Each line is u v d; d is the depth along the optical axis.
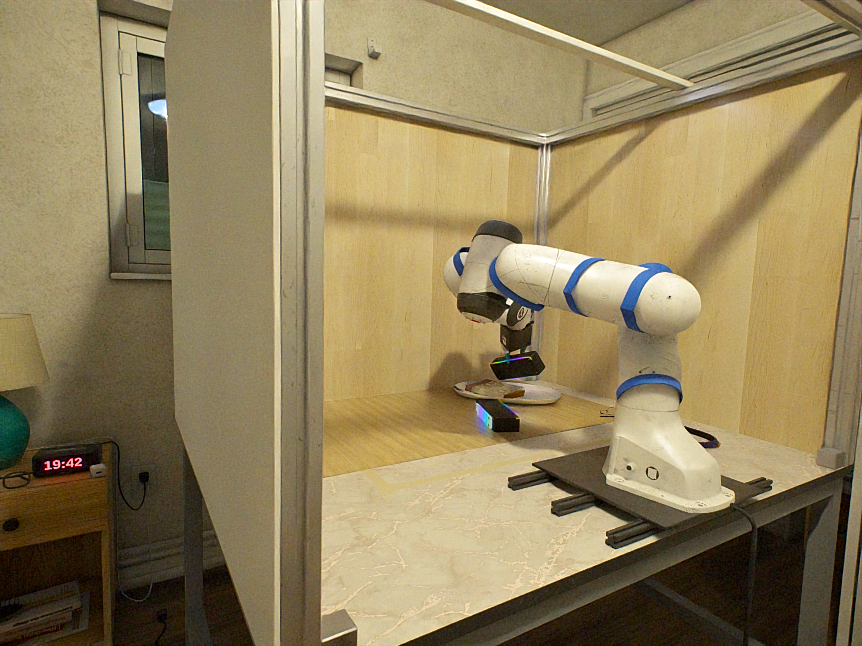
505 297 1.018
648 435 0.899
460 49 2.295
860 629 1.516
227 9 0.567
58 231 1.618
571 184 1.823
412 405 1.528
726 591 1.894
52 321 1.634
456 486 0.957
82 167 1.633
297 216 0.451
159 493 1.845
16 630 1.429
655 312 0.823
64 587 1.571
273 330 0.443
